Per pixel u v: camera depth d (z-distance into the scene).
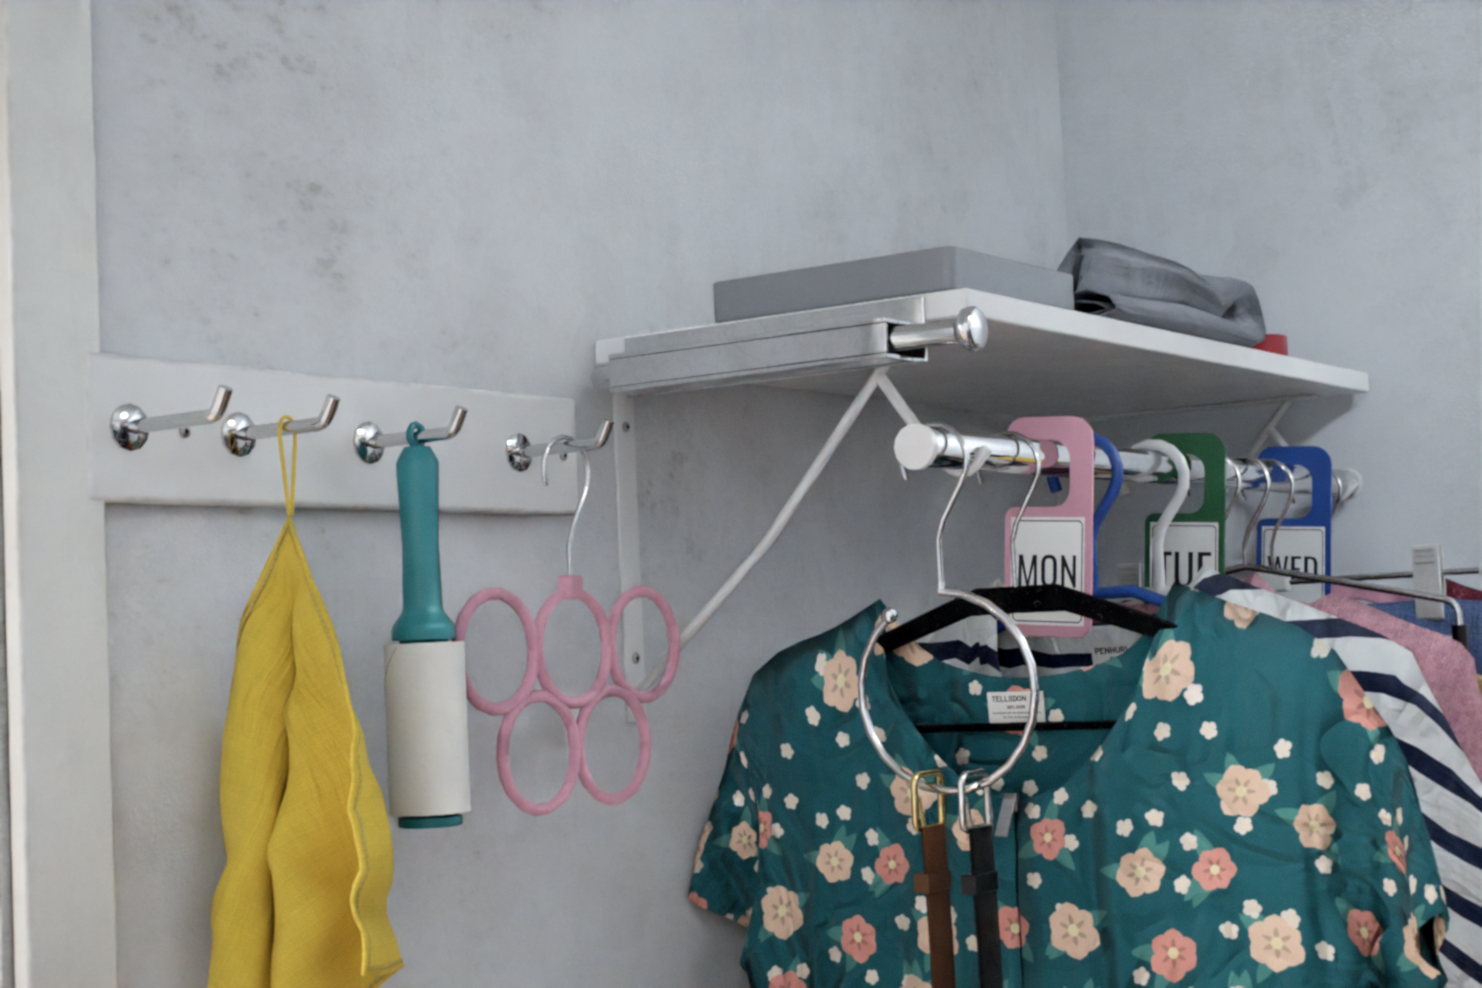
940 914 1.378
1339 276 2.043
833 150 1.847
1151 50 2.156
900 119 1.944
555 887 1.482
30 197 1.154
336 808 1.216
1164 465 1.651
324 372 1.340
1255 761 1.351
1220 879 1.360
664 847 1.585
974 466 1.413
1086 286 1.588
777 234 1.766
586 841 1.513
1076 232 2.197
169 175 1.251
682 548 1.629
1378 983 1.331
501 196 1.489
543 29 1.539
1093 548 1.559
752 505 1.709
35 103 1.161
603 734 1.537
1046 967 1.420
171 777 1.220
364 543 1.357
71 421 1.165
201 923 1.230
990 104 2.087
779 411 1.750
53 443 1.154
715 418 1.677
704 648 1.643
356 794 1.185
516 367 1.489
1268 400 2.020
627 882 1.547
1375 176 2.026
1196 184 2.126
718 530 1.669
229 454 1.251
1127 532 2.157
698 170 1.682
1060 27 2.213
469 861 1.414
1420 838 1.272
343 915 1.212
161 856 1.211
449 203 1.445
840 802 1.521
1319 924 1.337
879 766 1.503
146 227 1.234
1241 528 2.091
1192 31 2.132
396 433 1.329
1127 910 1.388
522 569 1.478
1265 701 1.350
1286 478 1.856
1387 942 1.339
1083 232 2.193
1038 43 2.181
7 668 1.135
